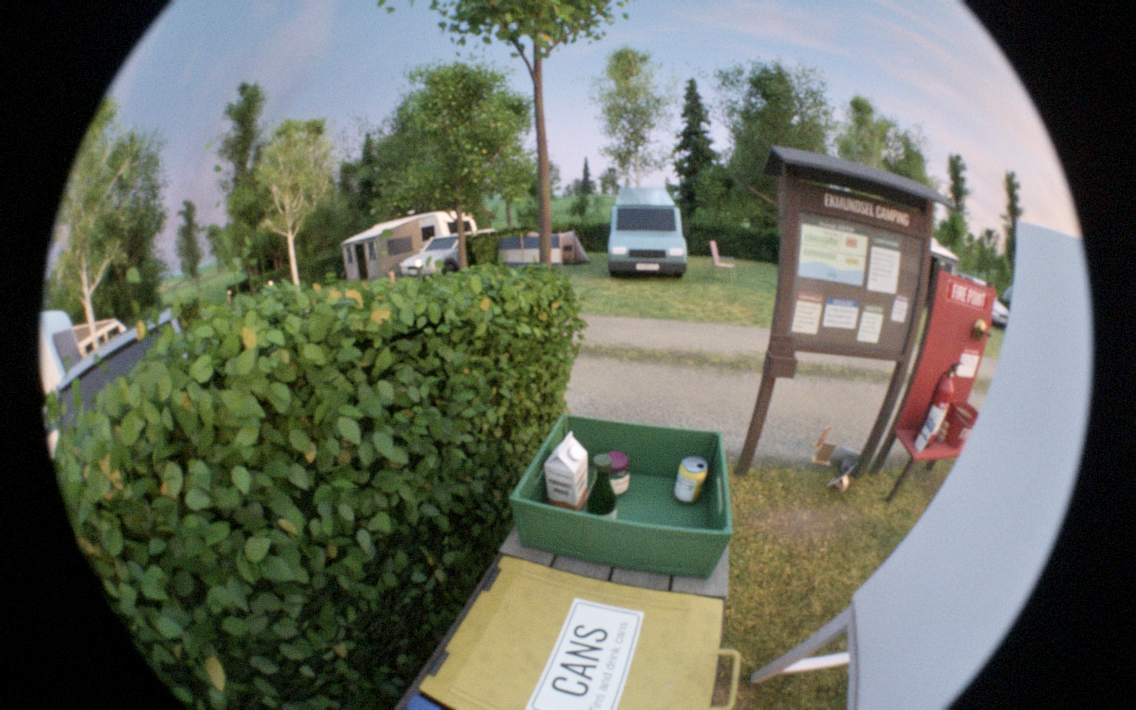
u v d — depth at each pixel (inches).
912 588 8.35
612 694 11.42
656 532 18.64
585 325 55.29
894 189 38.13
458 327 29.03
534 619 17.13
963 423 33.86
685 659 13.12
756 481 67.07
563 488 25.74
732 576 45.11
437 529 28.72
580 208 679.03
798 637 28.77
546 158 59.47
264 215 615.79
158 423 5.56
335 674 11.68
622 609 17.60
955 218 319.15
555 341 44.33
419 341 21.71
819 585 36.76
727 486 20.79
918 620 5.75
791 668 20.22
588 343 159.39
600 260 486.50
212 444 8.49
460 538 33.01
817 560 42.14
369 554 18.25
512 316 35.89
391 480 17.48
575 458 24.92
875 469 56.63
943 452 37.32
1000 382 5.90
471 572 34.74
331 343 15.90
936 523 9.06
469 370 32.62
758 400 62.52
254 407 10.19
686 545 18.28
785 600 36.50
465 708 10.07
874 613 10.96
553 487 26.22
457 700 10.55
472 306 29.60
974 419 30.74
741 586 42.56
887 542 37.68
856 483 57.01
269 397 11.43
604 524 19.72
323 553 14.03
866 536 41.98
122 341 25.20
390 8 29.78
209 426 7.99
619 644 14.96
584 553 21.82
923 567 8.36
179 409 6.66
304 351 13.35
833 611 30.28
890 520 42.28
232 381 9.86
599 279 330.51
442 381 29.16
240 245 574.11
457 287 32.24
